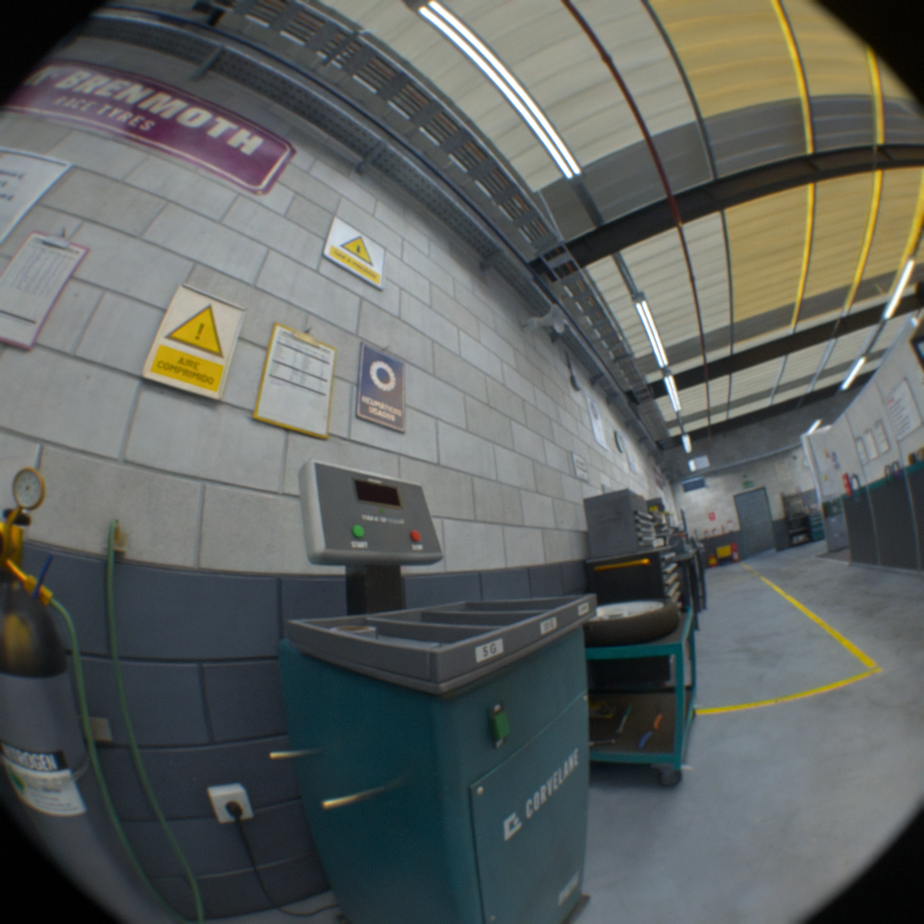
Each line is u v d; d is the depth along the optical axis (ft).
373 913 0.773
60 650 0.748
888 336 11.909
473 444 5.015
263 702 1.897
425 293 5.133
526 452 6.341
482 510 4.746
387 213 4.929
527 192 8.662
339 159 4.262
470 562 4.242
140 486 1.704
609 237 9.237
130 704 1.146
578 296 9.063
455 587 3.900
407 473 3.819
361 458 3.366
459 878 0.675
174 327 2.055
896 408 4.534
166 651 1.514
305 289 3.270
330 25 2.109
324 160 3.960
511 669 1.285
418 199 5.607
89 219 1.314
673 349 16.936
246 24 2.272
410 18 3.333
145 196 1.767
